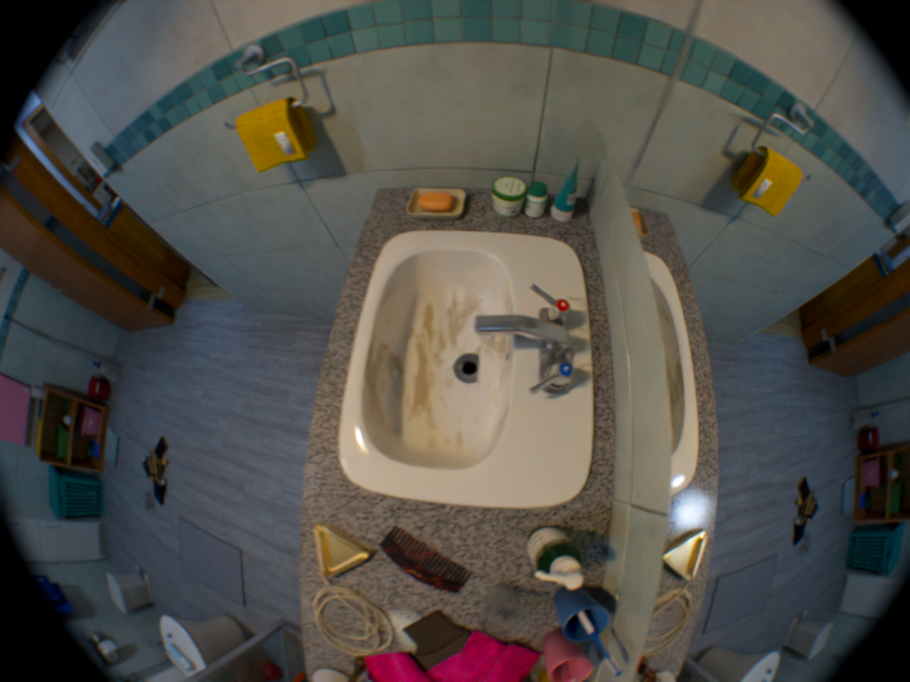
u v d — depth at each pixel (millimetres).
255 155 451
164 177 505
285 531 1066
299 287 1196
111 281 925
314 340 1446
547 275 544
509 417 450
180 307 1586
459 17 284
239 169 560
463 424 569
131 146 350
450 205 605
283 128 405
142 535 901
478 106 455
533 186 556
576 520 395
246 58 266
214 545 974
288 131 414
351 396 466
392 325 600
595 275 561
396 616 332
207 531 1012
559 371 397
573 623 284
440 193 612
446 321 655
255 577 941
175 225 724
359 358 491
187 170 512
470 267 616
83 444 957
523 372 475
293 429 1268
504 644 300
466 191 659
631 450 382
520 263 555
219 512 1069
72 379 941
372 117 478
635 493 341
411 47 337
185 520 1011
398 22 289
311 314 1481
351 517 403
